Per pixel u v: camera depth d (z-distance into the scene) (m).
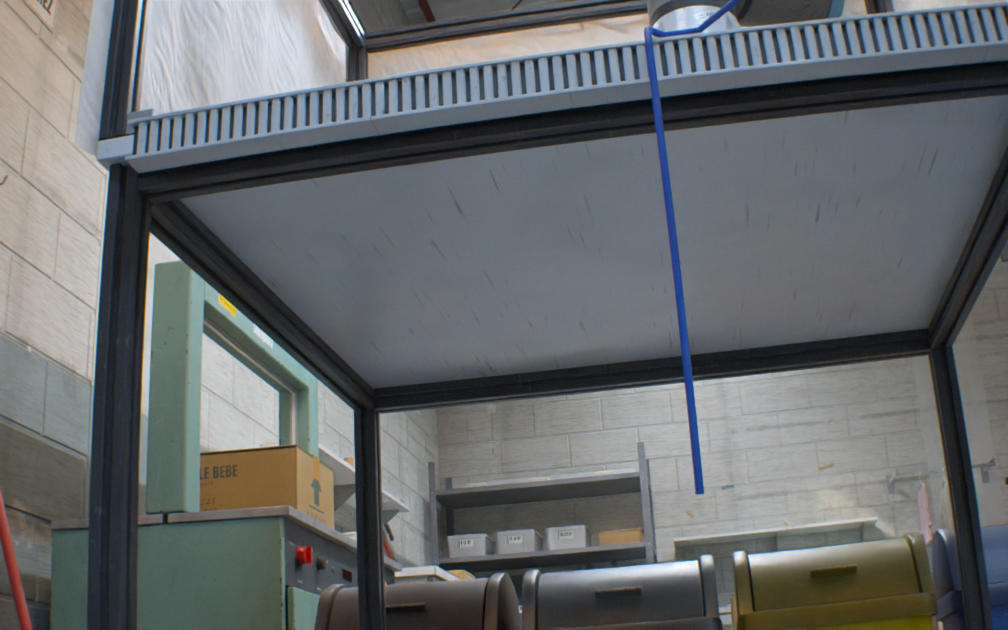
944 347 1.782
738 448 6.790
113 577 1.020
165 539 2.537
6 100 2.727
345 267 1.453
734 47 1.035
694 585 1.886
